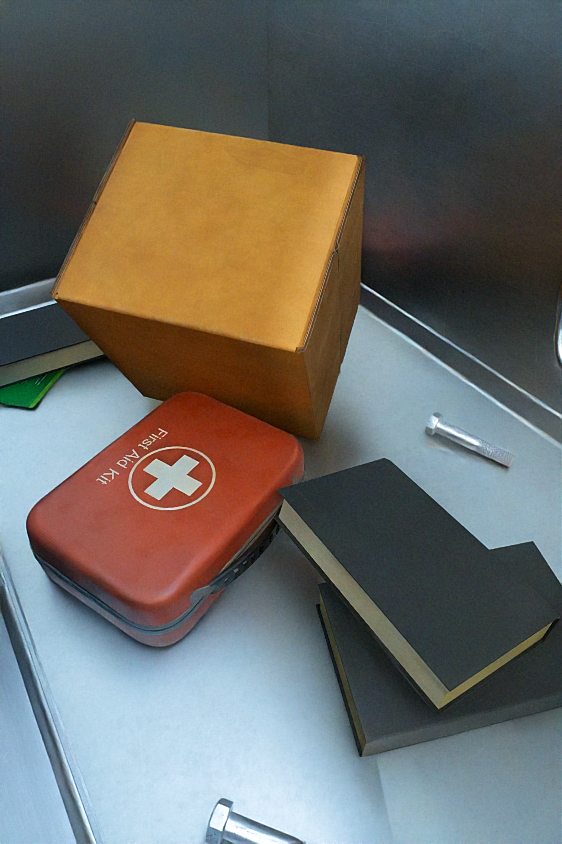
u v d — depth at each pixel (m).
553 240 0.634
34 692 0.494
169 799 0.439
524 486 0.680
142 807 0.435
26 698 0.439
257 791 0.444
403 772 0.454
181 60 0.881
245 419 0.646
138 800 0.438
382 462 0.609
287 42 0.891
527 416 0.758
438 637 0.437
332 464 0.706
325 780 0.450
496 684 0.471
